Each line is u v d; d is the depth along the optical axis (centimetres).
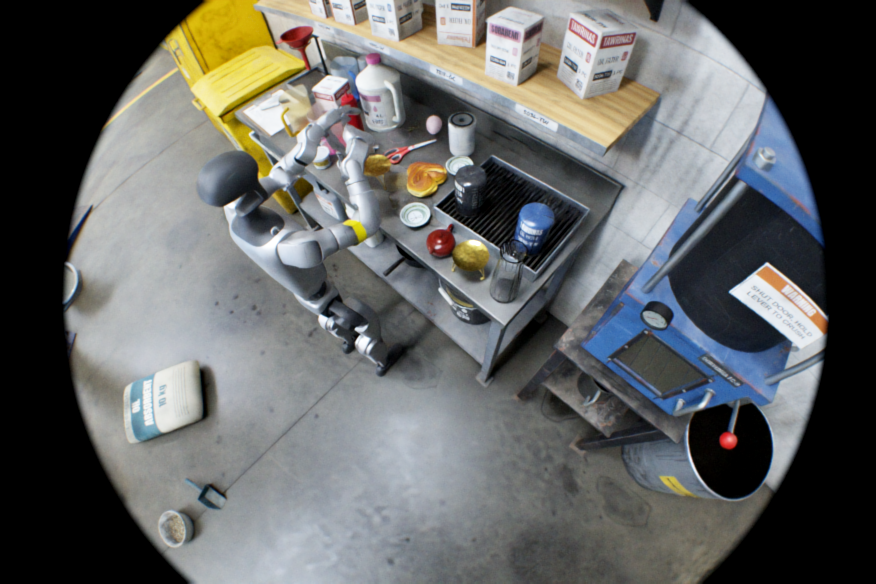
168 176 259.4
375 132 128.5
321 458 158.3
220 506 147.8
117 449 159.3
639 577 128.0
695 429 142.0
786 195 31.2
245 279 207.0
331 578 134.2
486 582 132.1
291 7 105.7
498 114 115.9
